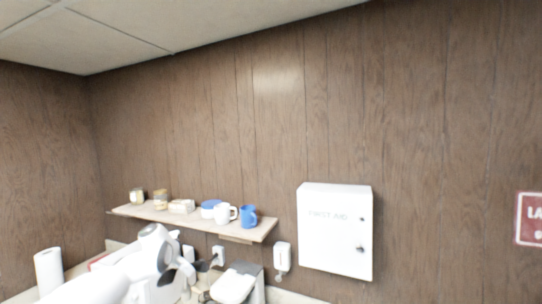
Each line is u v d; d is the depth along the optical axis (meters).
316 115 0.930
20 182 1.310
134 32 0.963
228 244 1.217
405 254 0.846
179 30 0.959
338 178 0.921
